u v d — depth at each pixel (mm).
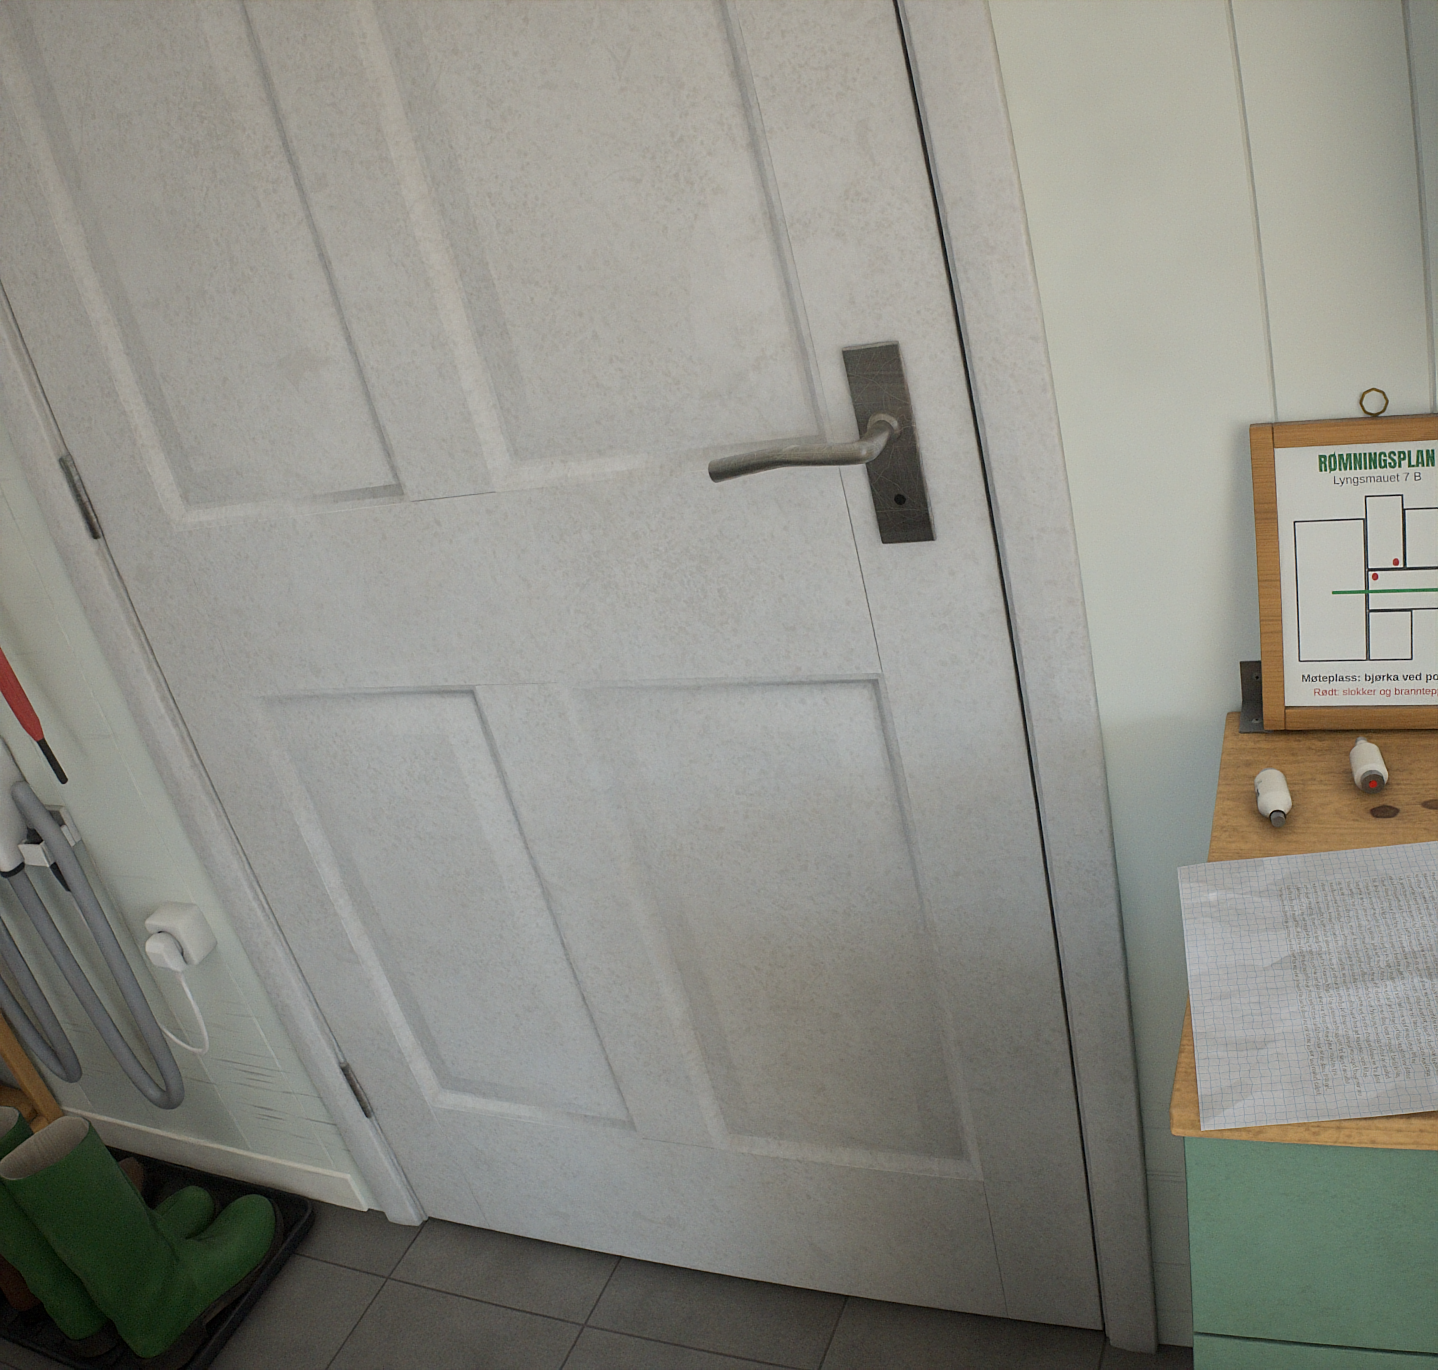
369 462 1153
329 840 1434
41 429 1262
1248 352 830
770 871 1208
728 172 910
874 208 878
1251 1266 684
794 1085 1340
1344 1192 635
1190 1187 671
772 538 1034
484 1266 1657
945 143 826
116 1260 1506
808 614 1055
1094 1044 1144
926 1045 1252
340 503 1181
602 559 1102
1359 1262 655
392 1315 1613
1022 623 975
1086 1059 1158
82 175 1110
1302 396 830
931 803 1100
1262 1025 672
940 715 1056
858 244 894
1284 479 848
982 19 777
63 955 1675
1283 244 789
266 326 1116
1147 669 967
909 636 1031
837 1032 1279
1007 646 1004
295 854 1452
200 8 986
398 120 979
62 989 1829
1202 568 914
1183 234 809
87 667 1431
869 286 906
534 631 1167
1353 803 814
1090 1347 1354
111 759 1498
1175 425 872
